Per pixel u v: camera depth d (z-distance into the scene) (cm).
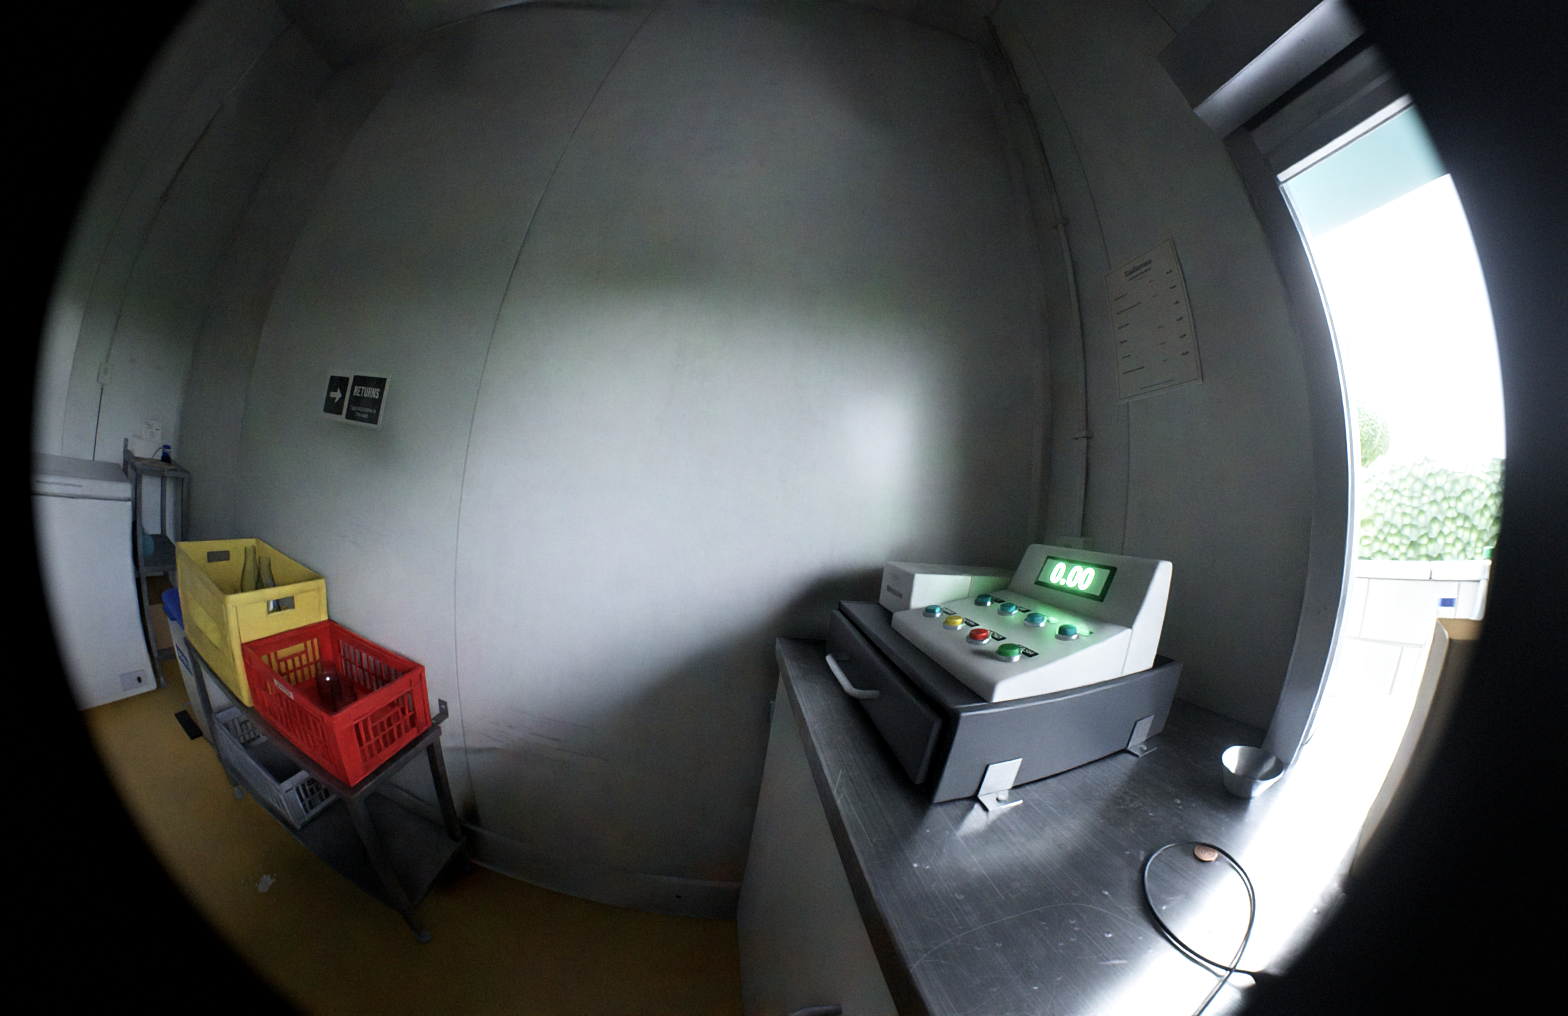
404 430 73.8
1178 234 43.9
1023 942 9.3
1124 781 22.6
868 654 45.6
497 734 69.4
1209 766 18.5
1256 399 31.9
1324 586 14.7
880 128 92.1
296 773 34.0
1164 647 42.7
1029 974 6.6
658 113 86.6
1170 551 46.7
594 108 85.3
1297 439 24.3
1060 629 33.9
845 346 84.4
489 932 38.2
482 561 73.5
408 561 71.2
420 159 79.4
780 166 87.6
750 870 59.4
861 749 36.2
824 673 57.1
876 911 15.0
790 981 22.0
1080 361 73.0
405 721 57.5
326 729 33.1
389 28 70.5
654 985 38.3
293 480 67.9
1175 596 43.5
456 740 67.7
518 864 62.8
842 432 82.6
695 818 71.8
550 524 75.8
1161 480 51.0
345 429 71.6
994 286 89.8
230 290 66.0
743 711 75.7
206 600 28.5
